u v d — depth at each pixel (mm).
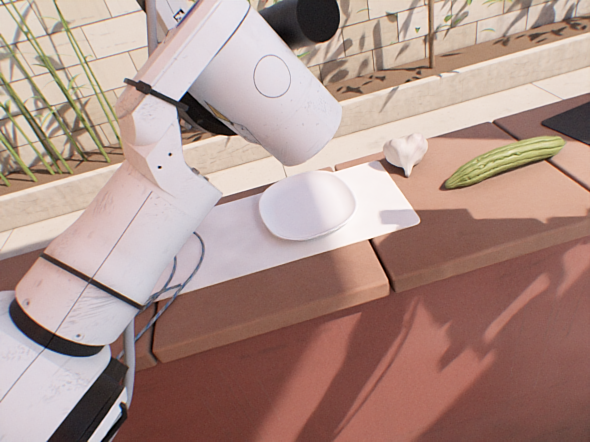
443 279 534
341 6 2672
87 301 244
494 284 564
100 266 245
